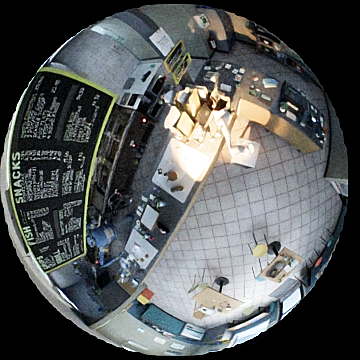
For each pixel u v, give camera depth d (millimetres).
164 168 1933
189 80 1330
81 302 2574
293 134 1271
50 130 502
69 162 768
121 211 3709
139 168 3279
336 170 792
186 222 2762
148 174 3154
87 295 3206
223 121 975
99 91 687
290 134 1339
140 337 1749
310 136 938
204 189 2555
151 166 3103
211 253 2521
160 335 2142
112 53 1434
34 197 522
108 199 2773
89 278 3675
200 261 2641
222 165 2371
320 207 1336
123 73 2000
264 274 1369
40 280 479
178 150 1787
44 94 311
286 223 1788
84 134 786
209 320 2491
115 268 4320
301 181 1631
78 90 535
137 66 2121
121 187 3010
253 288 2000
